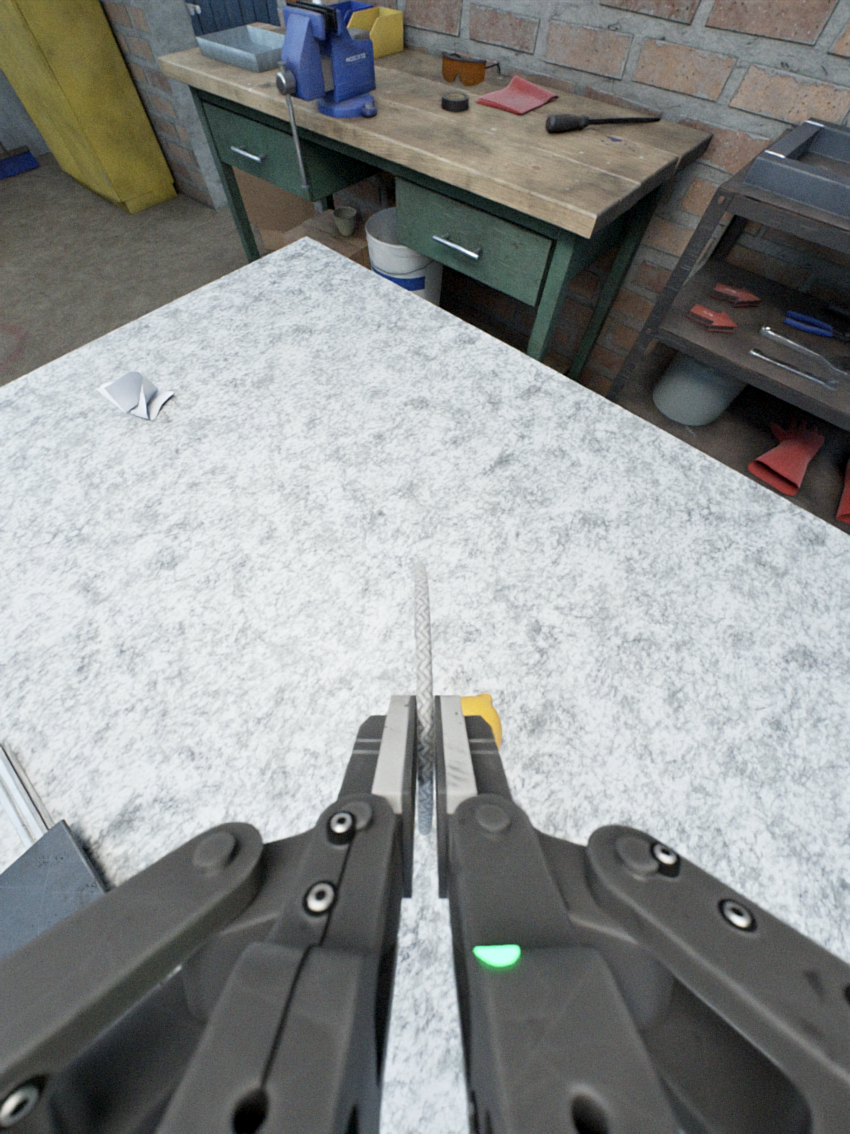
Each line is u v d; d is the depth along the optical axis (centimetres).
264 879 5.2
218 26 327.7
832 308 95.6
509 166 82.7
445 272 171.0
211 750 45.3
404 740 7.7
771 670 50.2
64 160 249.4
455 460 65.1
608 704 48.1
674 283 85.8
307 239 96.4
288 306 83.8
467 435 67.7
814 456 110.3
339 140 96.9
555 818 42.7
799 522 60.5
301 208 200.4
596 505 61.4
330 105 93.1
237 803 43.0
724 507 61.6
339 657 50.3
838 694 48.9
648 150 87.9
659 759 45.4
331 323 81.3
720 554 57.8
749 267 106.5
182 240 234.3
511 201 81.2
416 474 63.7
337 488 62.3
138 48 196.5
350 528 59.0
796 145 71.4
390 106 98.2
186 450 65.5
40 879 37.6
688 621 53.0
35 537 57.7
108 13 193.1
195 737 45.9
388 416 69.5
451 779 6.6
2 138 273.0
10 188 265.0
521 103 98.3
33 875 37.7
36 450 65.2
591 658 50.6
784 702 48.4
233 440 66.6
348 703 47.8
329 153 118.1
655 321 93.3
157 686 48.4
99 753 45.0
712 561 57.2
